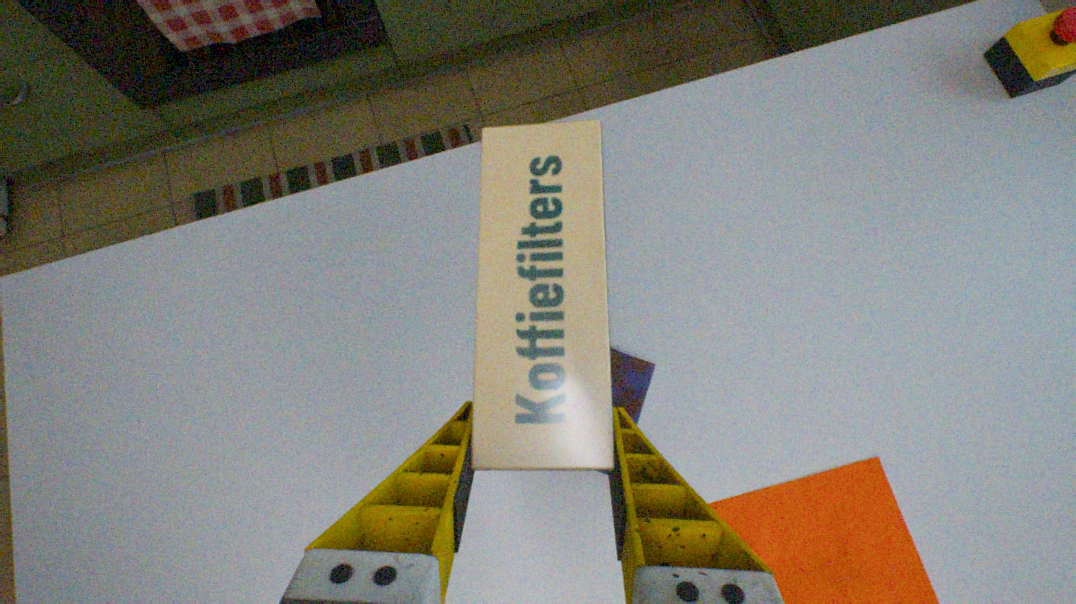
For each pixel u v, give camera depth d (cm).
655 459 15.1
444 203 63.0
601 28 167.8
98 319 59.4
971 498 53.9
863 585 51.7
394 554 11.7
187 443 55.7
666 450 55.3
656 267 60.7
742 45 166.3
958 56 68.1
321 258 61.2
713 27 168.2
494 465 15.1
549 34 163.4
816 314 59.1
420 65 158.5
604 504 53.9
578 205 17.0
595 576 52.1
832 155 64.4
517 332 16.1
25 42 109.5
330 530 12.2
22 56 111.9
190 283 60.5
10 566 127.3
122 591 52.0
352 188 63.6
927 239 61.4
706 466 54.8
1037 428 55.7
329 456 55.3
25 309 59.7
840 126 65.5
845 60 68.1
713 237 61.6
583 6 148.3
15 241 149.8
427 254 61.3
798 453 55.1
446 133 157.9
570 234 16.8
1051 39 62.2
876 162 64.1
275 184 153.6
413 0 129.3
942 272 60.4
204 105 138.6
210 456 55.4
